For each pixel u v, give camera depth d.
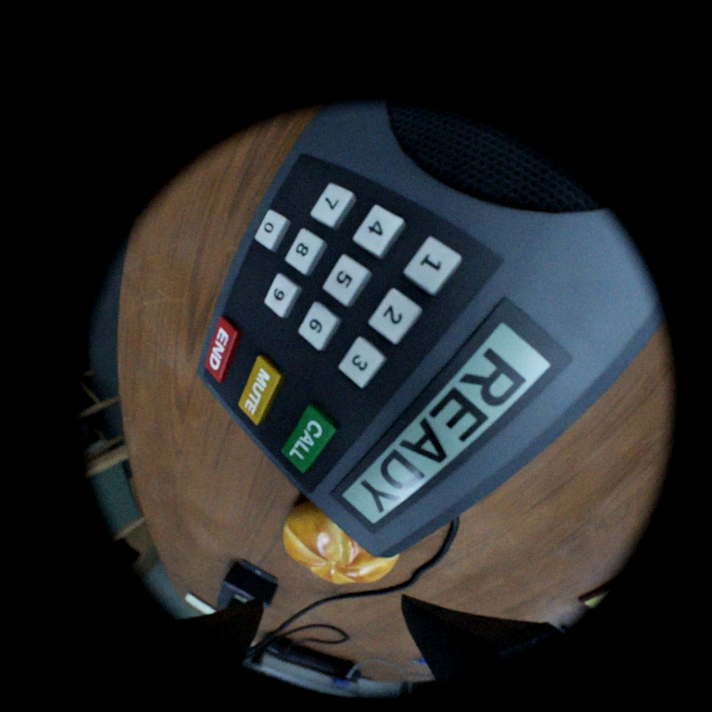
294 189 0.082
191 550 0.312
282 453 0.117
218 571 0.324
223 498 0.219
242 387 0.117
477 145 0.055
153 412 0.189
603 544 0.171
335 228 0.079
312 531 0.154
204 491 0.222
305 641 0.418
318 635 0.391
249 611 0.079
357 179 0.072
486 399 0.076
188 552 0.321
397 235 0.073
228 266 0.125
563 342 0.064
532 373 0.068
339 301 0.087
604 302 0.056
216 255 0.123
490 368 0.073
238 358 0.114
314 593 0.280
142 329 0.153
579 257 0.056
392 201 0.071
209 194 0.107
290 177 0.081
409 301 0.074
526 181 0.053
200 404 0.172
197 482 0.218
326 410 0.101
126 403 0.194
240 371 0.115
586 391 0.065
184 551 0.325
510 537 0.178
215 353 0.114
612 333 0.057
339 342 0.091
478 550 0.190
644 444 0.126
